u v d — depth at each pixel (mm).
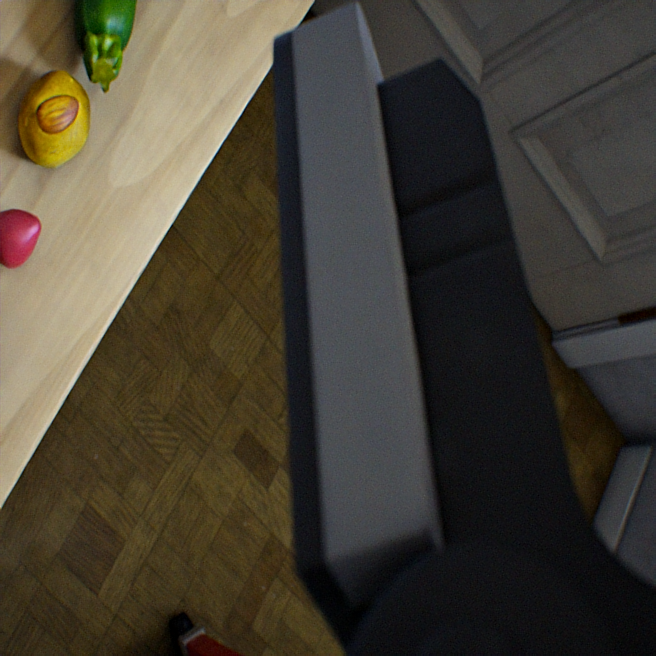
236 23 528
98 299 472
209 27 519
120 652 1250
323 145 55
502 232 52
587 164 1332
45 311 458
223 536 1343
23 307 453
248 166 1424
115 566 1260
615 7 1095
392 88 62
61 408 1246
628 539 1603
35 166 462
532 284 1626
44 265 460
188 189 503
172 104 503
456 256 52
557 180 1401
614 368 1630
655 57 1105
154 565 1288
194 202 1374
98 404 1273
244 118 1429
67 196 469
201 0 518
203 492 1335
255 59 531
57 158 445
